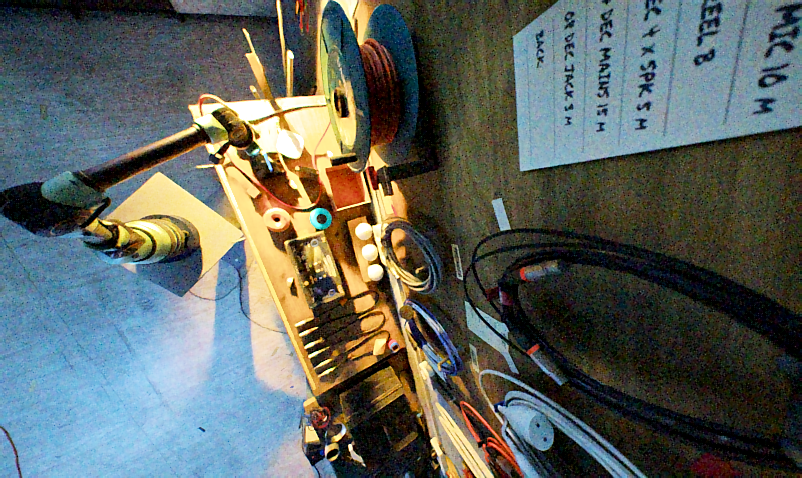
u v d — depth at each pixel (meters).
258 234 0.819
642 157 0.180
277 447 1.820
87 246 0.443
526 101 0.244
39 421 1.233
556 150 0.232
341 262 0.963
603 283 0.234
